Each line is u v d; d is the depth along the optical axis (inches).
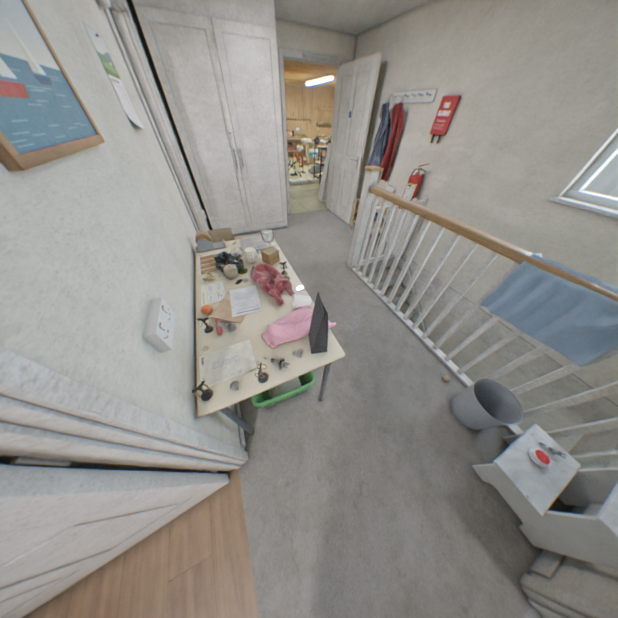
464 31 60.60
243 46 70.63
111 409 12.25
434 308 100.21
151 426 15.43
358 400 52.31
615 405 52.87
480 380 46.62
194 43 65.69
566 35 44.48
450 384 56.19
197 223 96.81
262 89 80.44
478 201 70.30
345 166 121.31
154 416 16.17
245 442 44.60
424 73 74.50
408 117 85.19
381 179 104.59
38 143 12.34
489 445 45.57
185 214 56.34
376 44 89.01
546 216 55.94
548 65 48.12
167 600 29.19
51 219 12.52
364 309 77.26
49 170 13.40
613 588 24.34
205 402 25.13
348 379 56.45
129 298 18.53
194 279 45.08
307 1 69.71
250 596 29.85
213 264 47.67
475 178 69.20
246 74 75.70
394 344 65.71
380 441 45.70
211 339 32.16
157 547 33.01
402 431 47.31
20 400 8.33
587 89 44.11
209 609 28.81
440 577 31.68
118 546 27.89
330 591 30.46
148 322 20.00
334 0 68.42
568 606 25.20
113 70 30.85
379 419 49.10
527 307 37.81
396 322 72.84
